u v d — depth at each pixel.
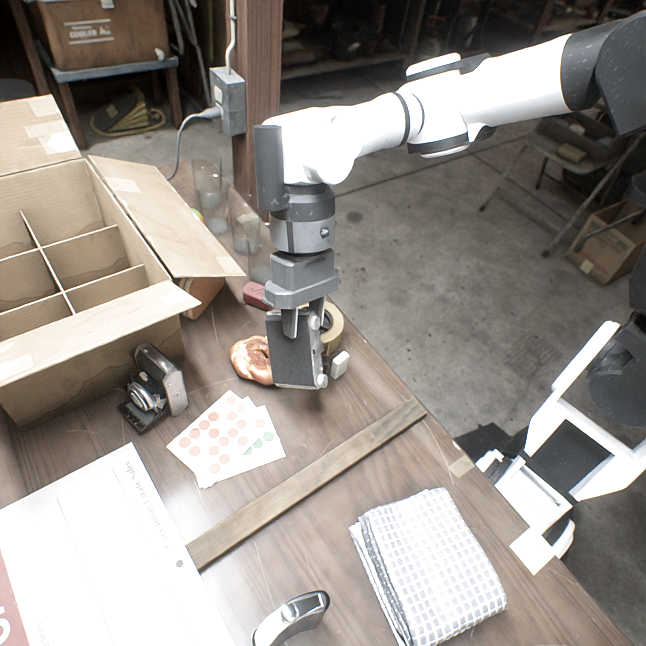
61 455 0.738
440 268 2.247
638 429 1.780
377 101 0.657
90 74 2.308
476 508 0.756
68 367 0.723
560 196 2.776
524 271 2.301
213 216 1.153
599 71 0.528
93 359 0.743
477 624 0.652
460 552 0.644
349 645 0.620
